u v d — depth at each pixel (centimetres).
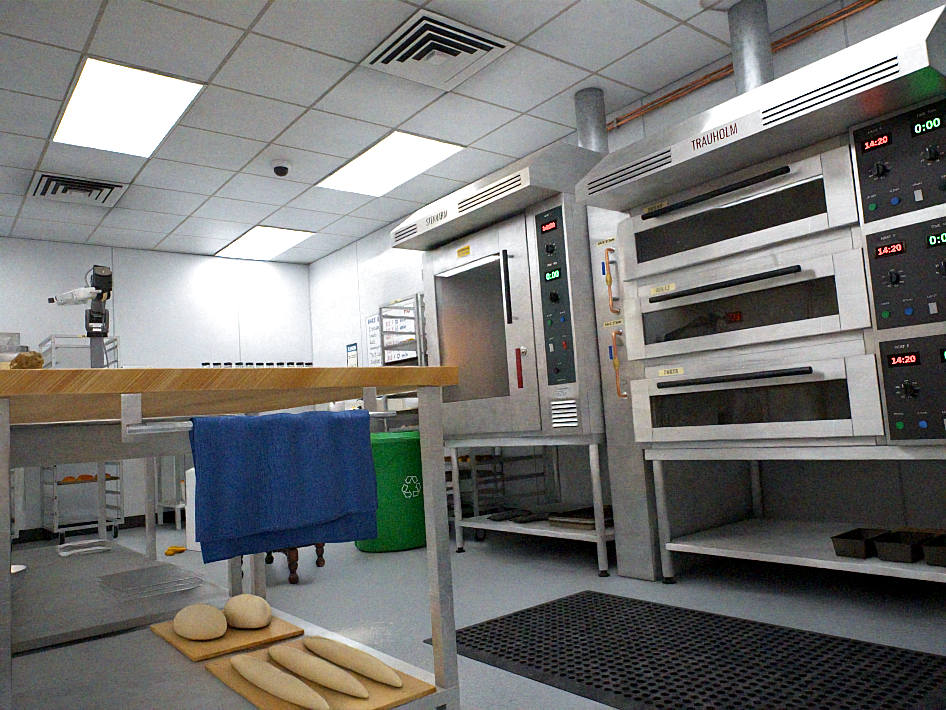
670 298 295.4
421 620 280.3
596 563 364.5
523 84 410.0
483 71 391.5
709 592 292.5
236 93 397.1
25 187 515.8
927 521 313.2
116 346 612.7
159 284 705.7
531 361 358.3
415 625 273.9
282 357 777.8
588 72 400.9
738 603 273.5
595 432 336.0
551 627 255.1
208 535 111.4
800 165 258.1
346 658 160.0
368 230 688.6
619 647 228.4
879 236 236.4
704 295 289.4
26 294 633.3
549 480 500.5
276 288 782.8
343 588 347.0
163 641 197.4
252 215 617.2
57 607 249.6
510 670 216.7
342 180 543.9
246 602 203.0
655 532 321.0
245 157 488.6
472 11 333.6
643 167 282.3
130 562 335.2
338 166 517.0
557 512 410.3
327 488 123.9
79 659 186.0
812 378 254.4
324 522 123.1
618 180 292.1
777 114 238.5
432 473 151.7
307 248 739.8
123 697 155.6
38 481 622.6
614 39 367.4
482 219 378.6
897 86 215.3
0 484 103.8
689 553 334.8
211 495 112.2
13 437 244.5
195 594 255.2
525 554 401.8
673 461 335.3
